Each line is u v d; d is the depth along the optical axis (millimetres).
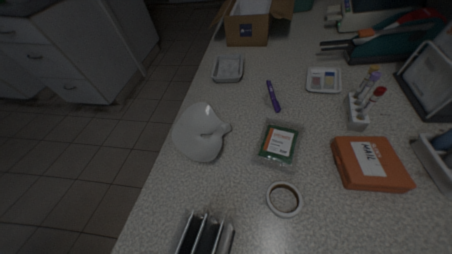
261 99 543
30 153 1705
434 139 367
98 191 1384
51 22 1357
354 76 548
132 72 2073
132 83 2071
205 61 708
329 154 411
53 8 1369
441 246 307
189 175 424
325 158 406
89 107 2004
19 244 1252
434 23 481
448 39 413
